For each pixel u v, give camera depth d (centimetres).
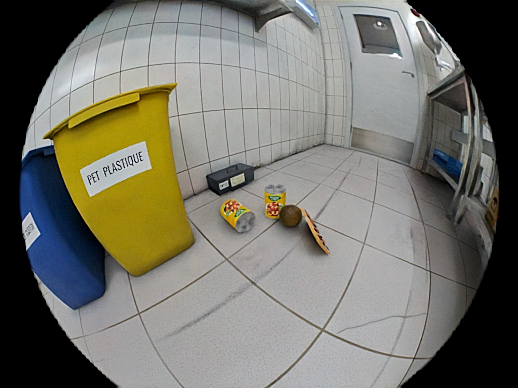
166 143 26.5
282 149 111.3
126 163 20.8
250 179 79.9
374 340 12.2
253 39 56.5
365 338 13.7
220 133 69.2
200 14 29.5
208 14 31.8
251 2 32.1
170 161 28.9
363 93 111.2
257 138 88.7
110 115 14.7
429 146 71.3
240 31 48.7
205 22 34.4
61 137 6.7
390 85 83.2
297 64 90.9
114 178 19.6
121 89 28.2
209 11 30.7
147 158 24.1
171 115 48.5
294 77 93.9
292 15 62.2
